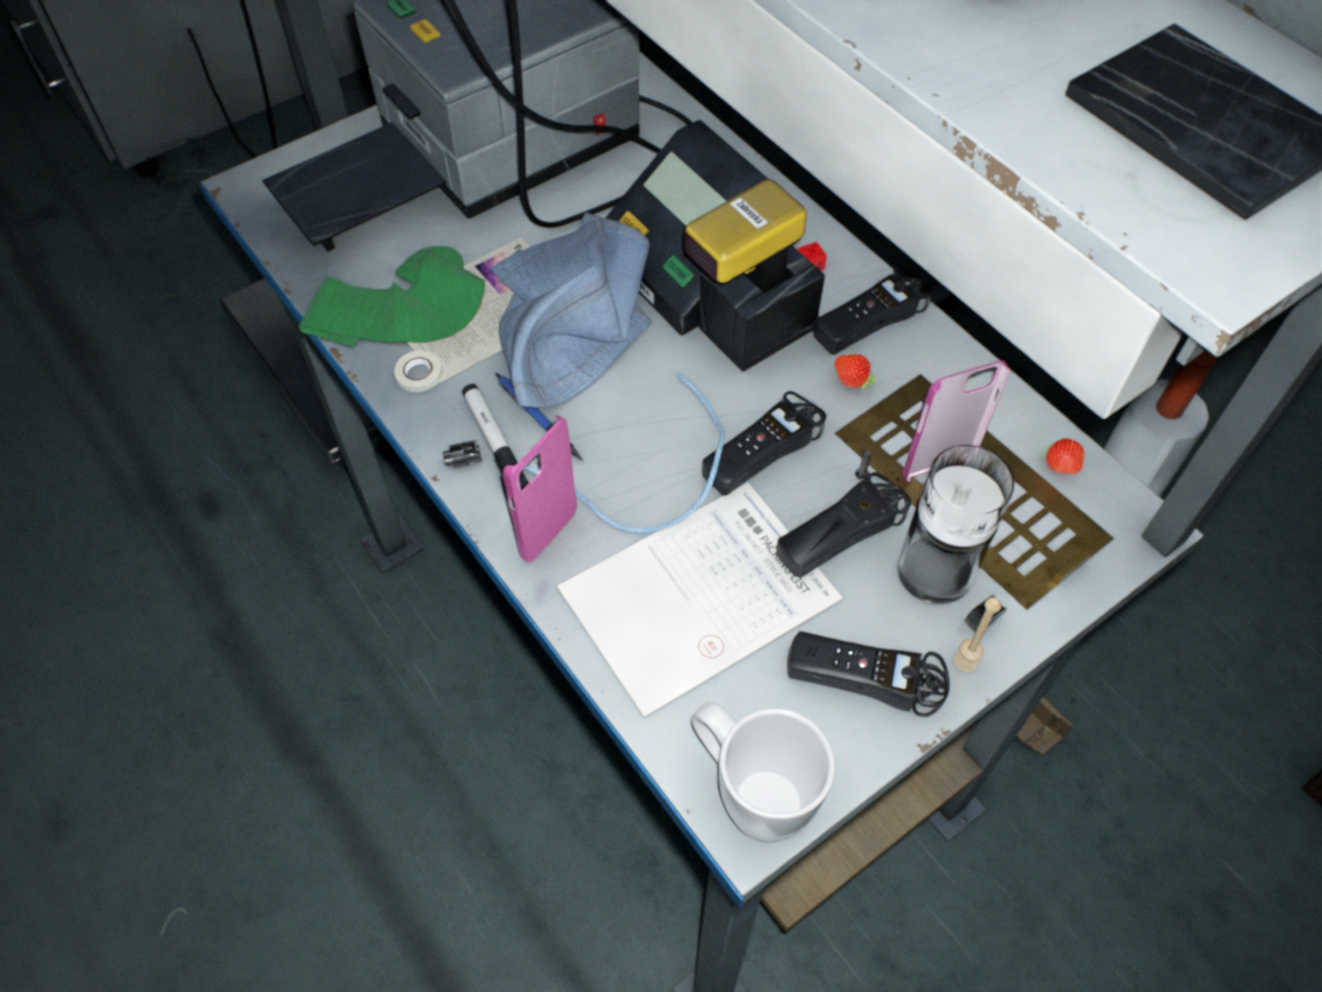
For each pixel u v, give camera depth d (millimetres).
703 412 1156
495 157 1262
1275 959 1629
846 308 1197
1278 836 1725
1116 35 762
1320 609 1934
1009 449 1130
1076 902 1672
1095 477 1113
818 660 979
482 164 1258
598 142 1348
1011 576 1052
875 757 959
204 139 2579
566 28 1222
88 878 1690
